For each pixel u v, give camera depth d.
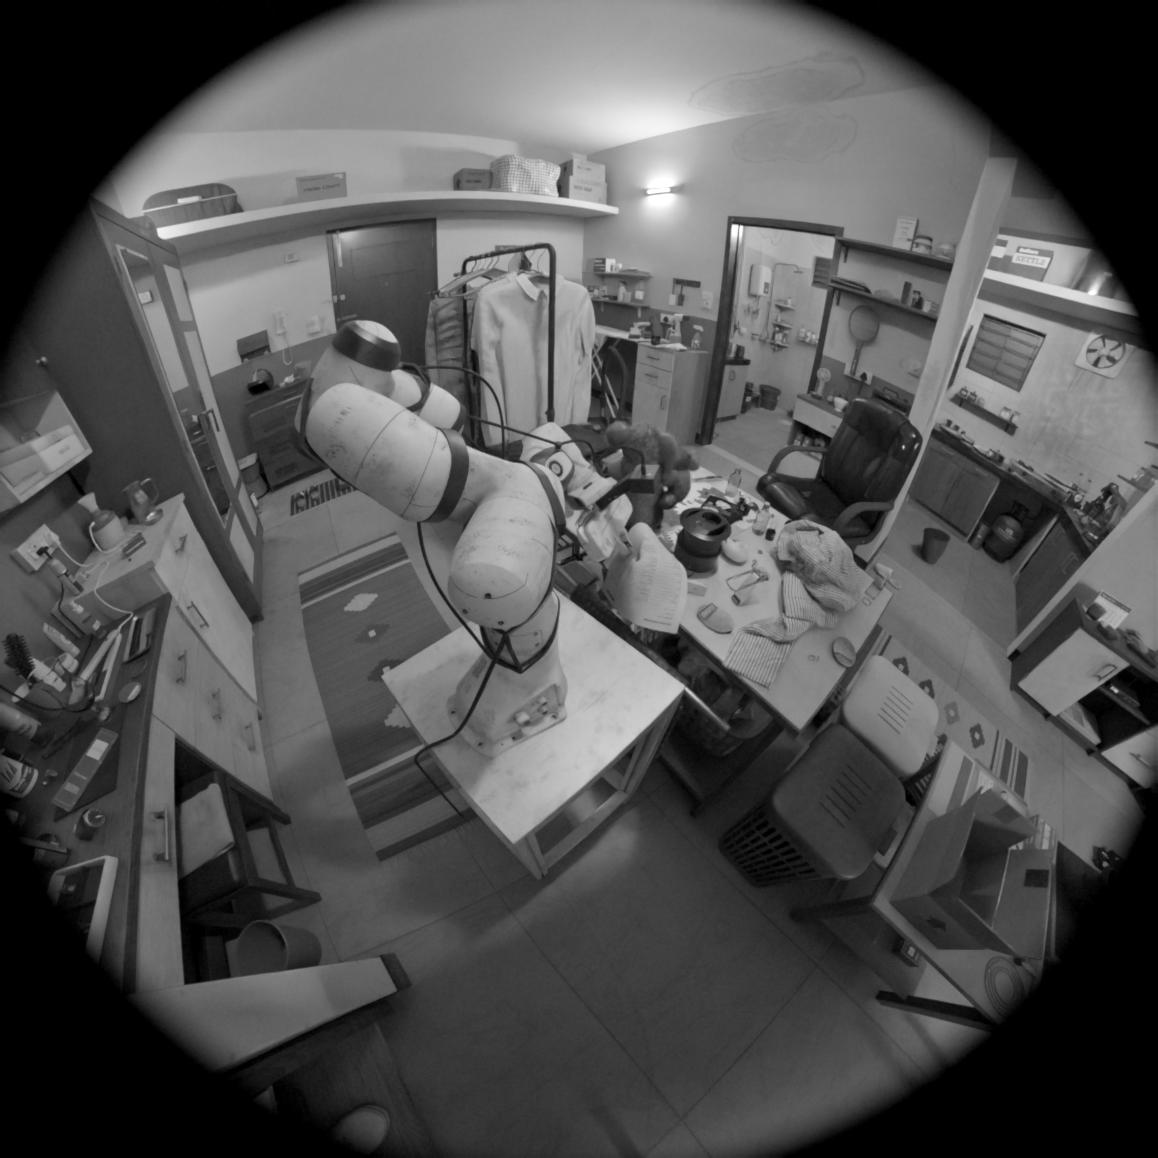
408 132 1.685
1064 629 1.096
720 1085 0.470
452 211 2.383
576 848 1.077
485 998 0.670
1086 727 1.004
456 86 1.221
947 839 0.505
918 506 2.916
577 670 0.745
